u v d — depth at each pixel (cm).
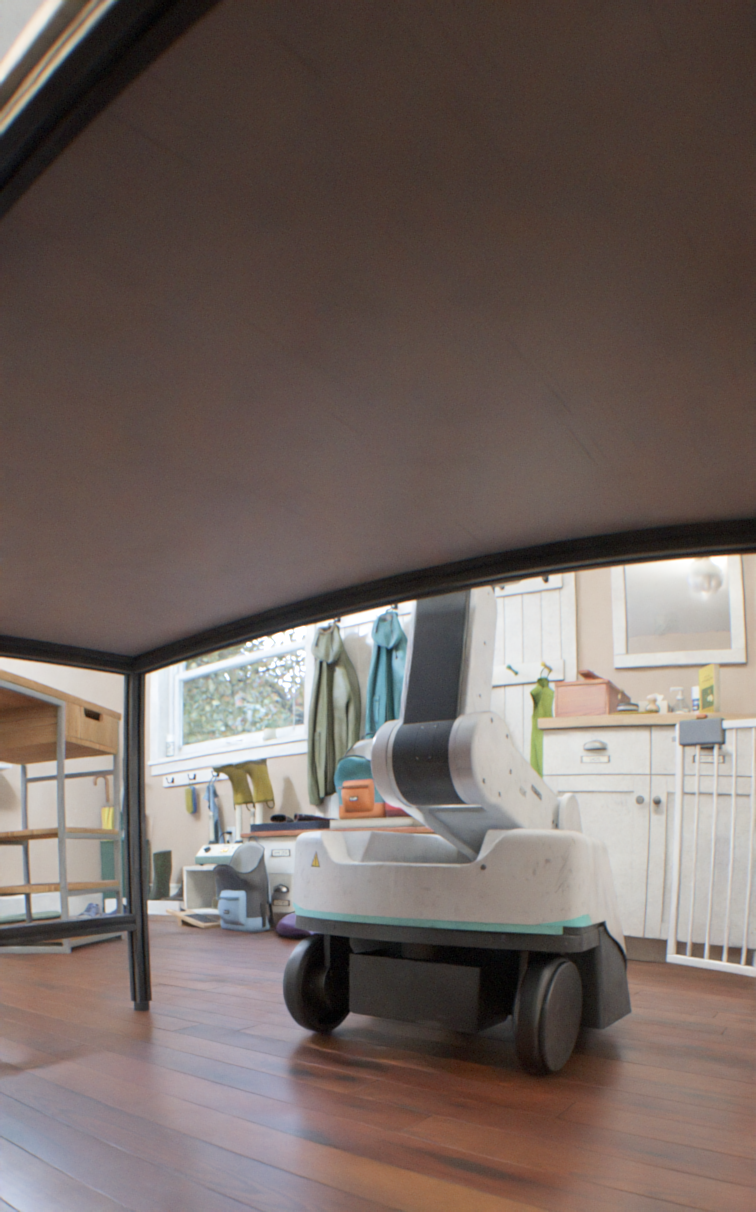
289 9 13.0
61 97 15.2
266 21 13.6
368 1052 122.8
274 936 302.7
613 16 12.1
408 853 131.1
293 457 61.9
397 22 13.8
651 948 238.8
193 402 50.5
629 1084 104.7
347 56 15.8
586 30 13.1
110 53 13.5
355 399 51.1
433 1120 90.9
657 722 211.5
